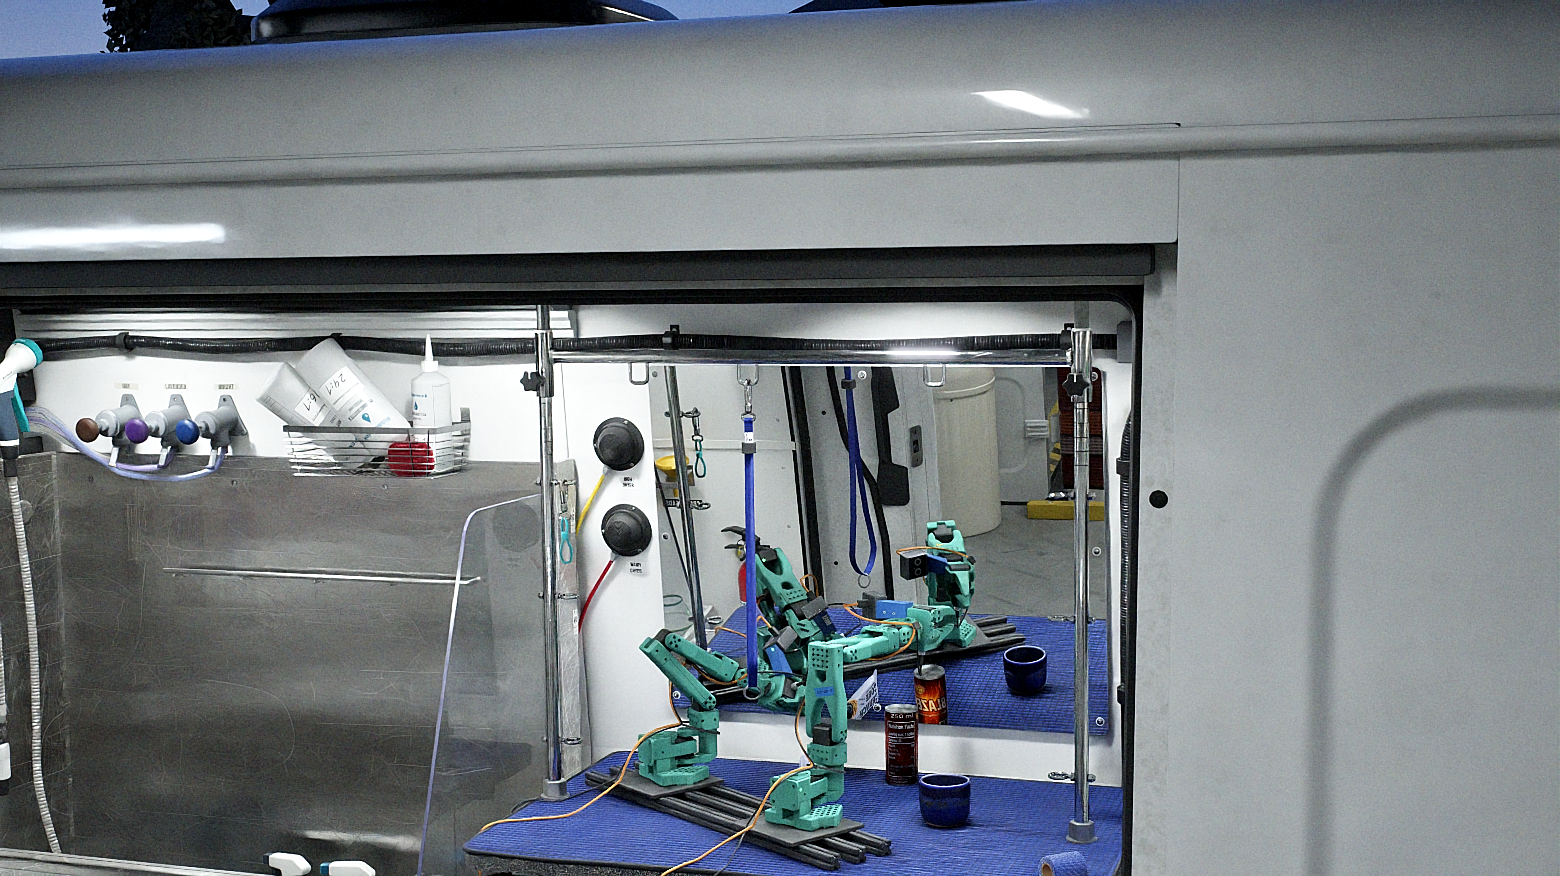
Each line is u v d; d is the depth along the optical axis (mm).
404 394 3330
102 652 3594
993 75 1418
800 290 1534
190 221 1628
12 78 1745
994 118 1410
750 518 2858
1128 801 1438
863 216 1439
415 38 1663
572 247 1514
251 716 3501
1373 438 1325
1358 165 1326
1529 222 1290
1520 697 1293
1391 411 1316
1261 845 1332
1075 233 1387
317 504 3416
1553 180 1286
